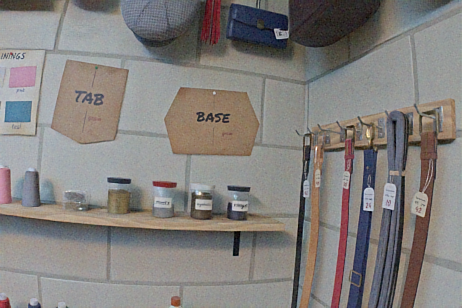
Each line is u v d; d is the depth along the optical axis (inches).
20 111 28.35
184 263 32.94
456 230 15.14
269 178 36.04
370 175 21.59
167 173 32.89
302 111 37.60
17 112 28.24
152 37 28.93
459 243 14.73
